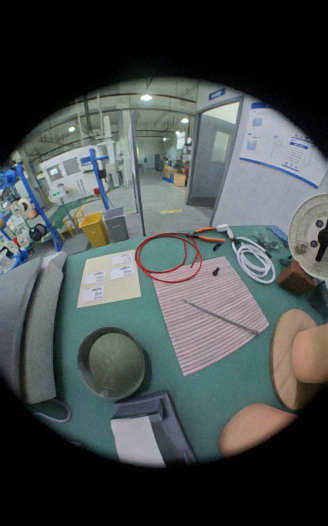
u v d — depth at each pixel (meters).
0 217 0.586
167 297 0.215
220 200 1.473
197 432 0.073
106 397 0.090
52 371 0.099
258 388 0.107
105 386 0.111
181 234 0.347
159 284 0.232
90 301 0.204
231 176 1.096
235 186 1.116
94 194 3.154
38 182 4.451
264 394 0.096
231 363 0.143
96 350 0.144
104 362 0.134
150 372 0.138
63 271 0.248
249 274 0.252
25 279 0.113
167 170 4.187
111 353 0.145
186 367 0.141
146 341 0.168
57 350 0.135
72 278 0.236
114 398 0.091
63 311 0.184
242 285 0.234
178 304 0.207
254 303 0.206
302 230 0.192
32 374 0.062
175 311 0.199
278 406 0.071
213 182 2.028
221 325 0.182
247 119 0.438
